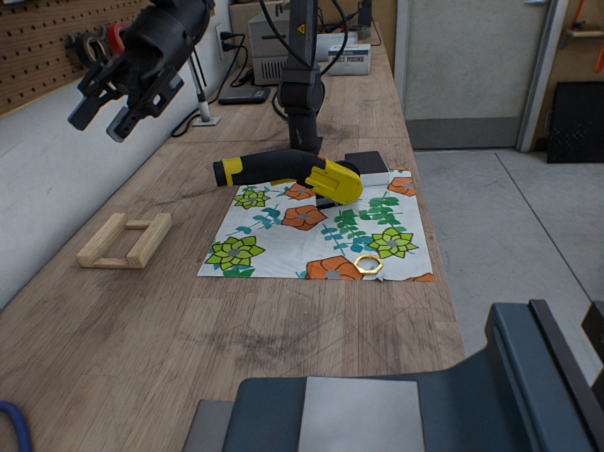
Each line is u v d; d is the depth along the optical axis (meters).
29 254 0.601
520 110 2.696
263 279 0.561
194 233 0.668
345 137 0.957
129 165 0.869
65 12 0.637
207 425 0.305
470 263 1.886
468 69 2.584
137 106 0.449
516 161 2.694
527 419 0.209
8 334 0.508
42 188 0.625
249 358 0.452
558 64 2.456
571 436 0.196
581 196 2.285
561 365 0.227
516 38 2.446
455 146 2.898
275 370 0.436
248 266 0.584
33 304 0.552
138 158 0.905
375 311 0.496
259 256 0.602
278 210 0.705
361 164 0.770
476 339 1.527
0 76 0.520
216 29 1.385
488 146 2.869
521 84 2.598
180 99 1.117
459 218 2.194
